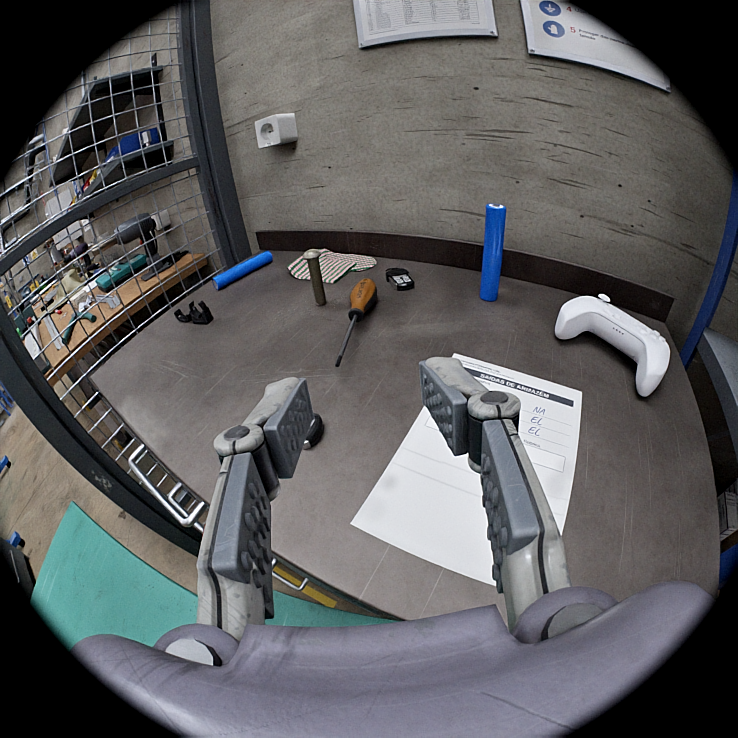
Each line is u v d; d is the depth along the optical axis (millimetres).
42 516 930
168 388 333
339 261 541
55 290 1170
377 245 544
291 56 364
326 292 469
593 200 346
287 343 376
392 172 482
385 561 180
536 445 234
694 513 140
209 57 348
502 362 315
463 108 349
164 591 196
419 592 161
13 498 951
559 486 201
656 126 198
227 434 62
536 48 213
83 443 412
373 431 266
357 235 548
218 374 344
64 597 148
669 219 280
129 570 205
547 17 158
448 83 327
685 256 293
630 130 232
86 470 410
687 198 235
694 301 320
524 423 252
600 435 228
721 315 289
